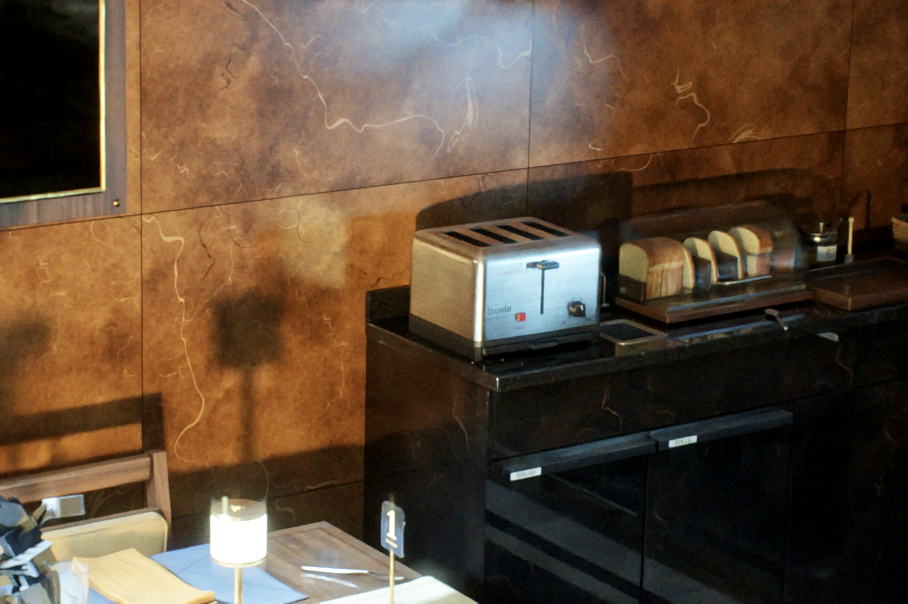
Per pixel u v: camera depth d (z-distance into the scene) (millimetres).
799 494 5095
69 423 4546
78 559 4000
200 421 4711
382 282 4889
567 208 5122
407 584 4014
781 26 5360
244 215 4668
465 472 4652
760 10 5314
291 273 4759
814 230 5419
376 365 4871
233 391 4740
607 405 4735
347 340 4870
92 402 4565
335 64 4713
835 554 5198
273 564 4093
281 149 4684
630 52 5130
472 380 4588
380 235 4861
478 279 4578
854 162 5579
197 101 4555
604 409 4732
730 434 4901
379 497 4922
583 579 4796
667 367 4804
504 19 4923
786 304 5088
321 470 4902
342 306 4845
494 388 4531
